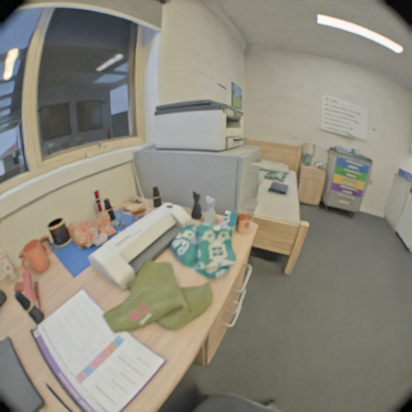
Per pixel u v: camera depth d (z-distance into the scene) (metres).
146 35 0.678
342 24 0.537
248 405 0.253
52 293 0.325
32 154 0.452
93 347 0.228
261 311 1.015
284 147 2.552
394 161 1.602
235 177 0.663
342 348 0.615
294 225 1.121
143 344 0.261
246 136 2.823
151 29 0.643
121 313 0.315
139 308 0.326
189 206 0.834
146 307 0.326
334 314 0.870
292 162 2.597
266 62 2.009
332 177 1.978
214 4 0.848
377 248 1.398
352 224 1.925
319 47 1.333
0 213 0.294
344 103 1.735
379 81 1.131
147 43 0.711
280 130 2.504
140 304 0.335
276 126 2.504
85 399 0.115
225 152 0.711
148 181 0.889
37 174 0.501
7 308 0.208
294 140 2.469
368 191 2.111
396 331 0.478
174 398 0.505
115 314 0.309
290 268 1.255
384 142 1.604
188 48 0.959
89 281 0.393
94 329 0.267
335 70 1.523
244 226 0.596
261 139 2.727
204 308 0.338
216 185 0.718
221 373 0.652
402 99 0.976
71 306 0.304
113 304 0.341
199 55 1.111
